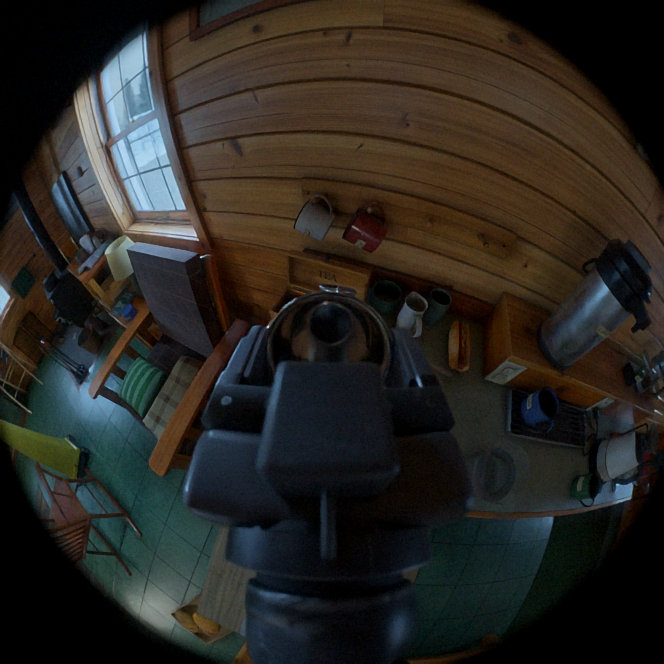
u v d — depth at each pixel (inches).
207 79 10.92
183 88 11.45
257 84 11.78
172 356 42.36
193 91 11.99
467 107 9.60
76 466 29.93
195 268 28.43
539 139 8.56
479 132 10.82
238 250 32.05
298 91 12.20
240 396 3.19
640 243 7.21
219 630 14.52
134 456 41.70
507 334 18.47
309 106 13.32
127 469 38.97
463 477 2.18
